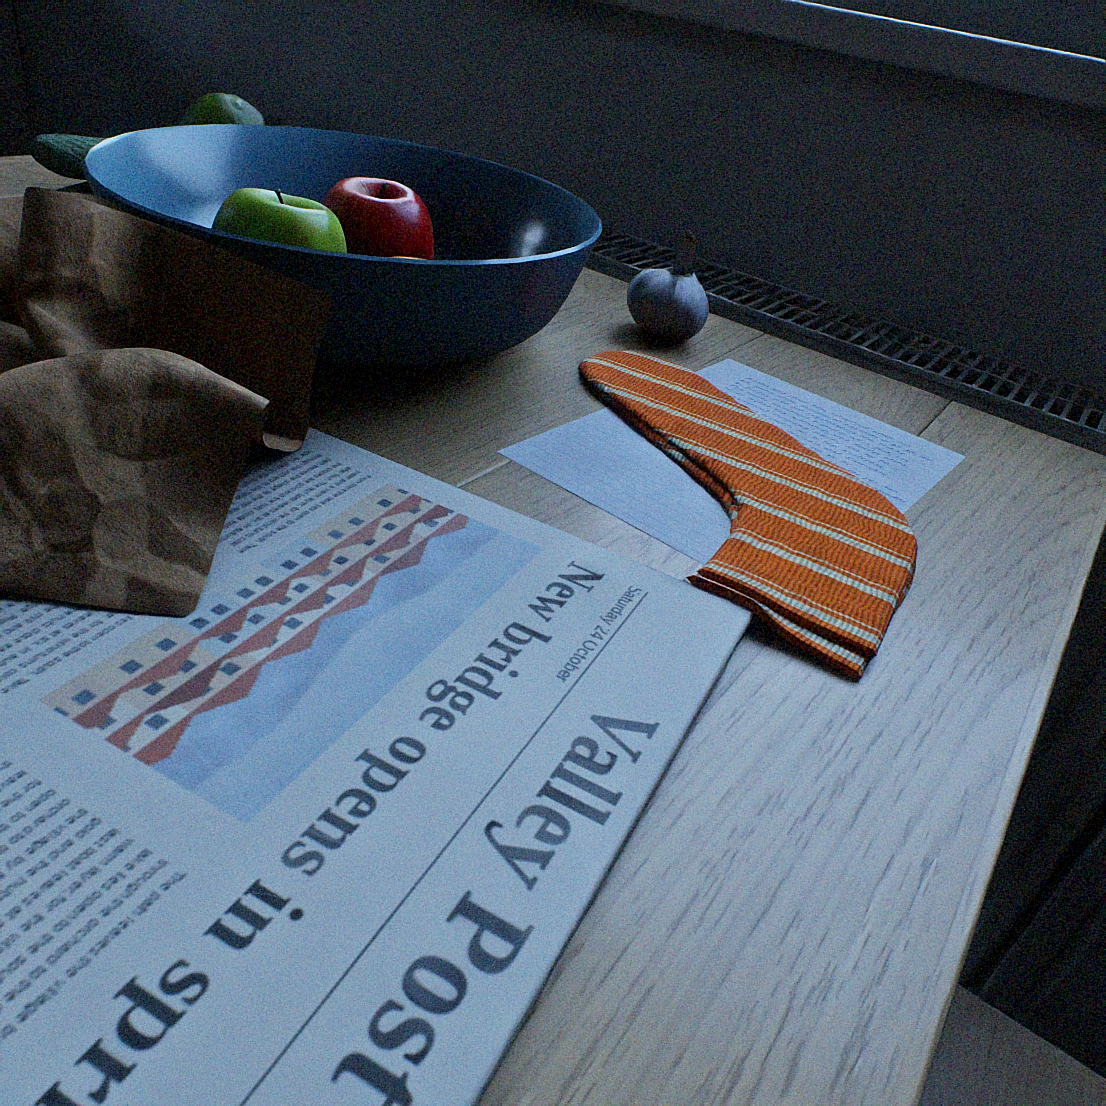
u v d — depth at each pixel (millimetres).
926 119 712
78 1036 184
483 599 330
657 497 433
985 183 705
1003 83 645
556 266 456
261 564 326
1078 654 681
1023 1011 878
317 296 366
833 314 760
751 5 720
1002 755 317
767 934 241
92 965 197
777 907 248
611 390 515
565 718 285
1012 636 382
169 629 289
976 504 485
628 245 828
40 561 292
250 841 229
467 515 377
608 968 225
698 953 232
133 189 507
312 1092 183
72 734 248
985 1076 520
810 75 747
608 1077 203
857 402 584
